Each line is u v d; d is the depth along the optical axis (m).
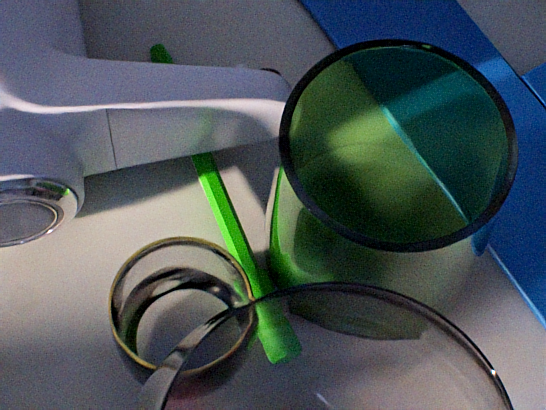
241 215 0.399
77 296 0.382
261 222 0.398
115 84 0.353
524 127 0.414
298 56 0.431
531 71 0.426
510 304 0.387
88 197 0.400
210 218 0.398
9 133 0.338
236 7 0.440
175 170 0.406
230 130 0.383
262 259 0.391
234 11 0.439
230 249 0.383
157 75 0.359
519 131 0.414
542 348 0.380
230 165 0.408
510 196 0.401
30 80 0.345
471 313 0.385
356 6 0.437
